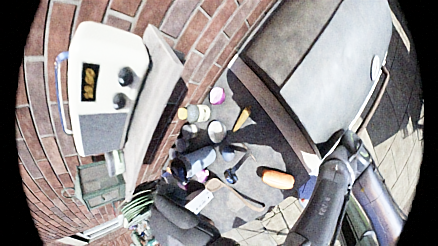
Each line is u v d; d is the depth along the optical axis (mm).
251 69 521
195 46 396
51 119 107
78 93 95
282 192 468
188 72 462
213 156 593
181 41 341
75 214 319
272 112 486
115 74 135
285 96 239
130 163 284
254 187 535
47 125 94
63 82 116
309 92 214
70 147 198
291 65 240
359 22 116
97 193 232
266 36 306
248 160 547
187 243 114
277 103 473
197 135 686
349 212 379
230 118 582
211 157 577
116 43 119
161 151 756
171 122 623
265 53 290
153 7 207
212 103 573
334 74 182
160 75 183
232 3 345
